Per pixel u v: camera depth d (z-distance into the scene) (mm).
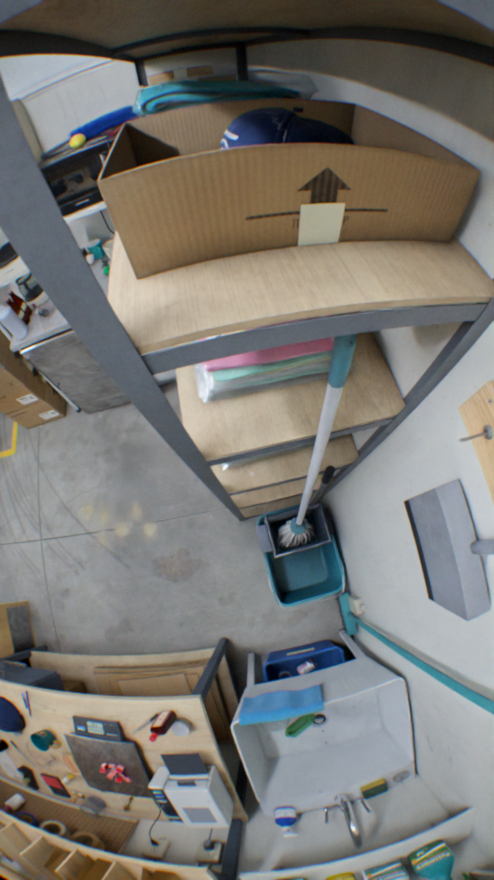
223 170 194
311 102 299
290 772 724
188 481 1882
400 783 533
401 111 258
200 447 588
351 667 961
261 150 181
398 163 196
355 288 267
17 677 841
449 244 301
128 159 291
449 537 420
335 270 277
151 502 1844
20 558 1715
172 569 1695
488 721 307
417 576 669
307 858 254
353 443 963
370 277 273
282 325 268
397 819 341
